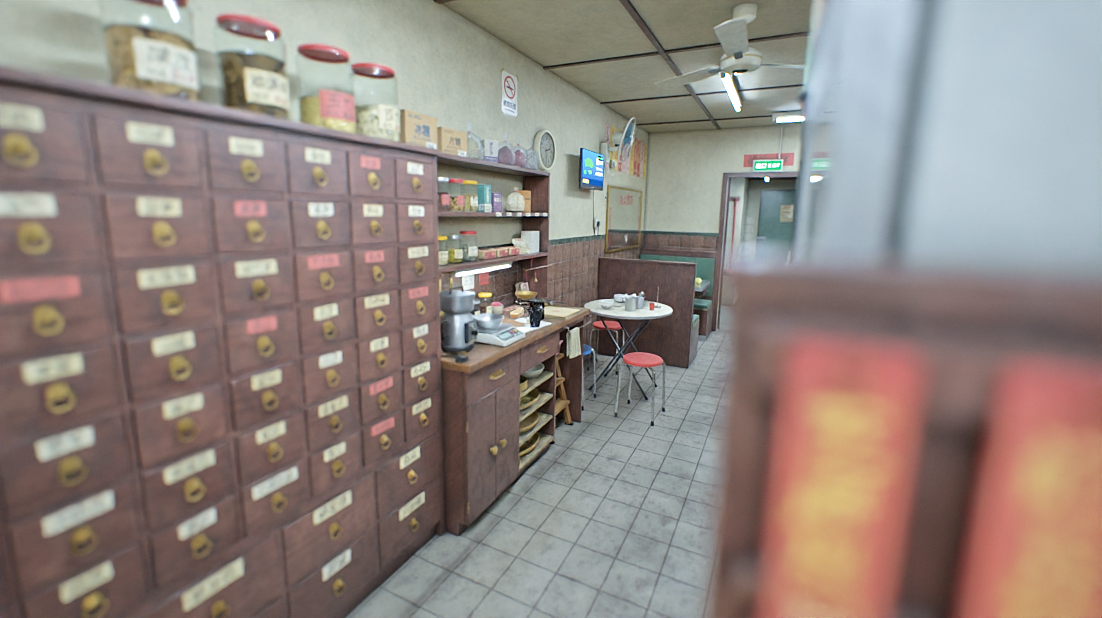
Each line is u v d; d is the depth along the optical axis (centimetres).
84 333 99.0
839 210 36.7
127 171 103.1
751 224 845.3
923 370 27.1
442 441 213.7
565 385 341.8
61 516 98.3
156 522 114.1
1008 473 25.4
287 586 148.7
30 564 94.7
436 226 197.0
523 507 242.2
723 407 34.1
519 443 260.2
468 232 260.7
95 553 104.0
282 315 138.6
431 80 242.7
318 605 159.5
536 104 343.6
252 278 129.7
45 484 95.7
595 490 258.3
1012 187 31.9
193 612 123.5
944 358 26.6
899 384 27.1
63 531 98.8
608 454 297.0
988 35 31.4
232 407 128.2
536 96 342.5
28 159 89.5
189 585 122.3
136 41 112.6
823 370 28.8
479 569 199.8
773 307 31.7
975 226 33.0
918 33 33.9
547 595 186.9
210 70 151.0
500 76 298.7
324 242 149.1
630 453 298.8
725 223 602.8
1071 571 24.7
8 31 111.8
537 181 329.3
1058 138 30.6
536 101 343.2
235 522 131.4
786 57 316.2
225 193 121.8
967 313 26.6
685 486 263.7
